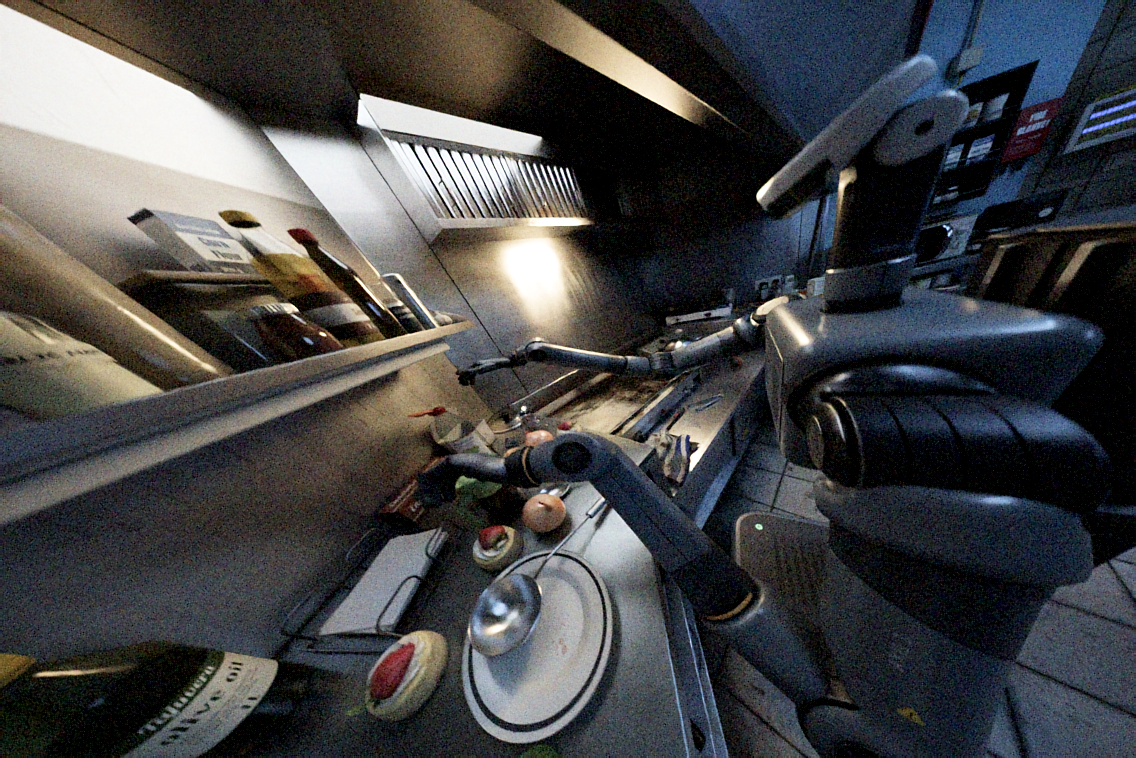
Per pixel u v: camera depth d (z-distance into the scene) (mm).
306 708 304
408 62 562
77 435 200
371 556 503
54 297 238
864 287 259
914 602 152
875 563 166
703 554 255
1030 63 1103
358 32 486
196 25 419
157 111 432
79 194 340
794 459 322
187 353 298
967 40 1142
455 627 345
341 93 588
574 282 1274
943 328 196
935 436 143
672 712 232
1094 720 525
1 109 309
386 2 454
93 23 388
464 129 717
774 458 1371
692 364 609
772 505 1129
